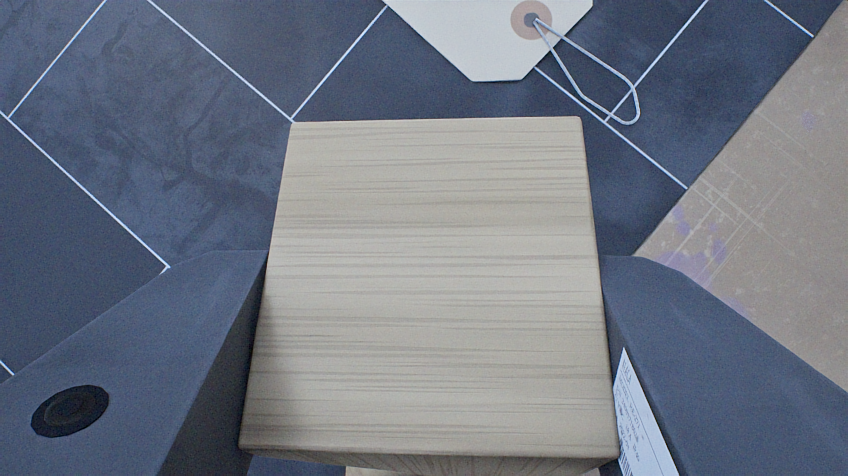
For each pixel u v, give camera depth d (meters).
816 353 0.186
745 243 0.189
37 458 0.059
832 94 0.189
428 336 0.086
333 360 0.086
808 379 0.071
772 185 0.189
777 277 0.188
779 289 0.187
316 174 0.101
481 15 0.197
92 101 0.207
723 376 0.071
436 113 0.198
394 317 0.088
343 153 0.103
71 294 0.204
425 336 0.086
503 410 0.081
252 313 0.089
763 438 0.062
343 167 0.102
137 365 0.072
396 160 0.102
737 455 0.060
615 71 0.192
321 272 0.093
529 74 0.196
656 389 0.069
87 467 0.058
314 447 0.080
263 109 0.202
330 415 0.082
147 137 0.205
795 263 0.188
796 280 0.187
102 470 0.058
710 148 0.190
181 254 0.202
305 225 0.097
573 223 0.093
